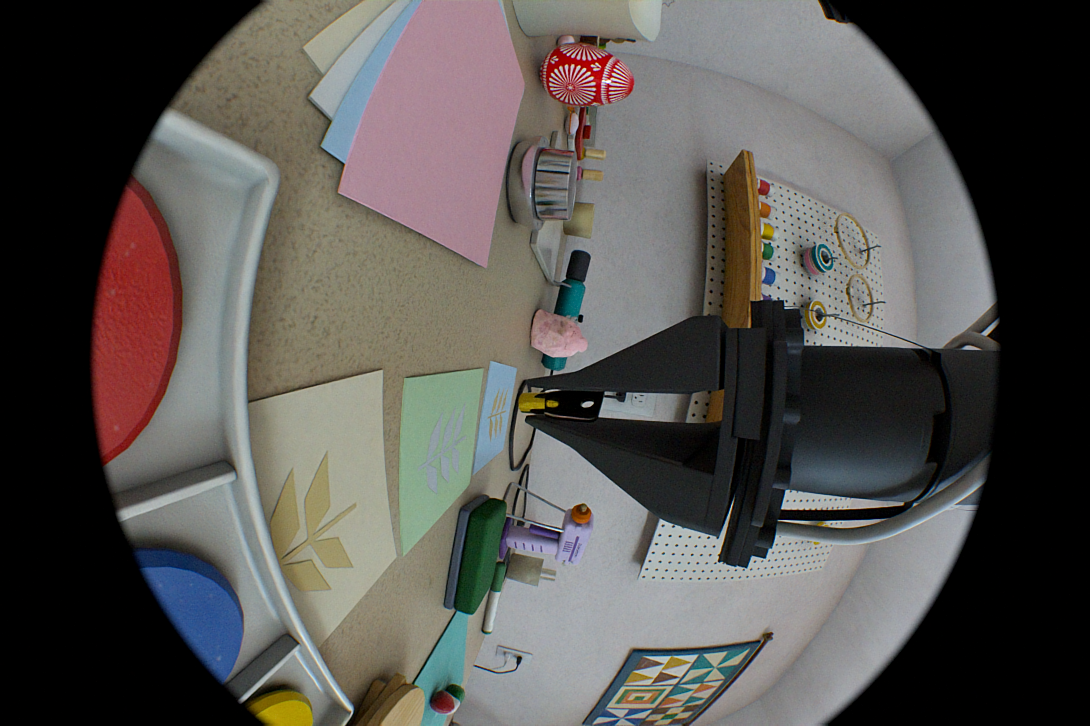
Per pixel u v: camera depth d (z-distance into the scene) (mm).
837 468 53
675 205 527
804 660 405
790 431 60
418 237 92
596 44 276
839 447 52
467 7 55
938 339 317
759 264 377
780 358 53
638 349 82
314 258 51
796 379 60
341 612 59
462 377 156
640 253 540
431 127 72
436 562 145
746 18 271
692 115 512
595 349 555
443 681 149
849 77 245
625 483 82
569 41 172
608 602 550
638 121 533
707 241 489
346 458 71
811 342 451
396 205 71
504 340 233
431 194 86
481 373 187
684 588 524
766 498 52
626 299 545
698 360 69
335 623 55
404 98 55
